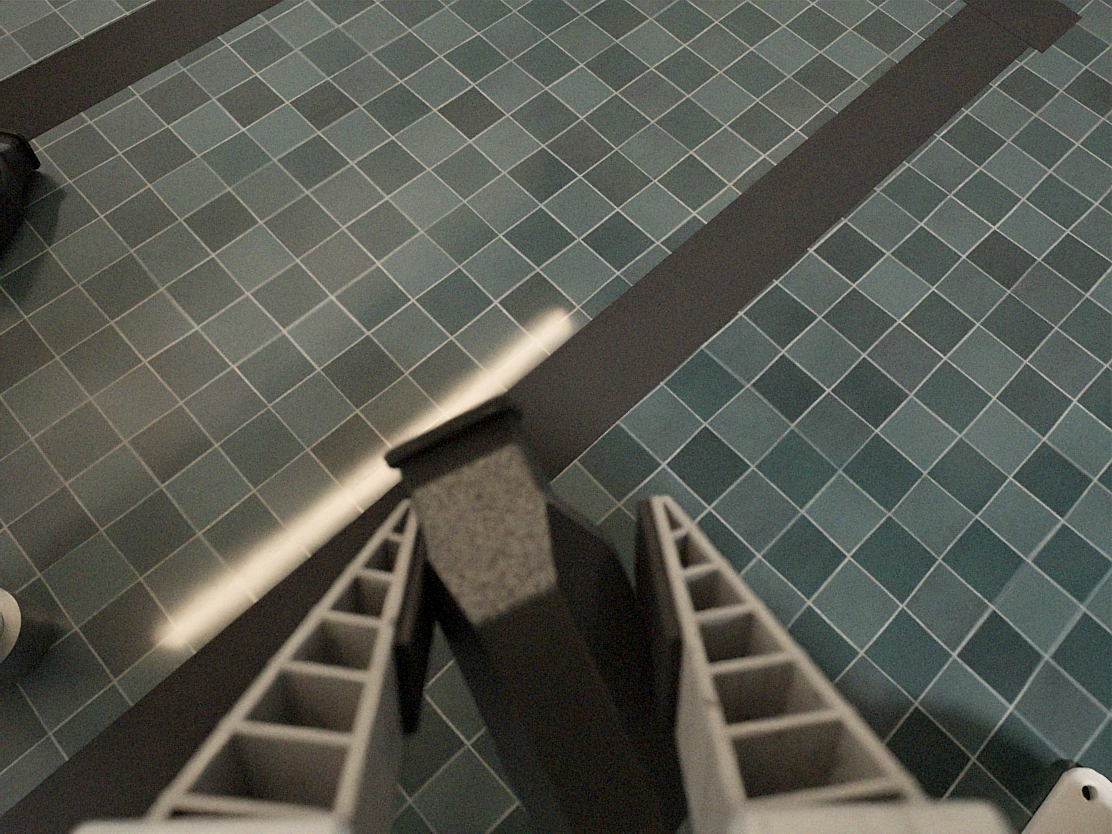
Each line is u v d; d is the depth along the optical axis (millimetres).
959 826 72
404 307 345
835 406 335
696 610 114
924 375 343
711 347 344
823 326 351
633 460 322
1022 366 347
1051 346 352
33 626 274
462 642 114
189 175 367
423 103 391
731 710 97
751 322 350
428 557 114
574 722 105
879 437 331
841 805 75
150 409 321
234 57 397
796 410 334
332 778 87
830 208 376
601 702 105
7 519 301
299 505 308
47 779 267
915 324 353
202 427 319
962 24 430
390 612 103
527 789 113
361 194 367
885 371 343
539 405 329
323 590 295
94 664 282
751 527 313
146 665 282
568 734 105
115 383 325
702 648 97
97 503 305
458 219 364
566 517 115
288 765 87
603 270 357
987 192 385
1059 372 347
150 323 336
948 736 285
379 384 330
